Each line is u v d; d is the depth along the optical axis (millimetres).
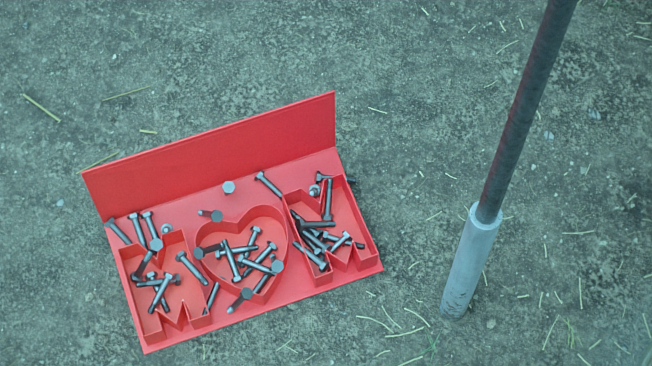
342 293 1925
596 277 1939
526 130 1273
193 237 1959
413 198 2003
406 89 2102
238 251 1921
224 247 1914
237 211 1978
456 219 1986
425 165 2032
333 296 1922
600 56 2134
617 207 1997
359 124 2068
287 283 1925
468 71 2119
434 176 2022
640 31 2159
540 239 1969
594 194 2007
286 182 1994
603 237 1971
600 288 1930
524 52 2137
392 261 1950
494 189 1420
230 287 1879
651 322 1904
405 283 1932
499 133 2061
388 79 2110
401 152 2043
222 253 1923
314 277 1869
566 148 2048
